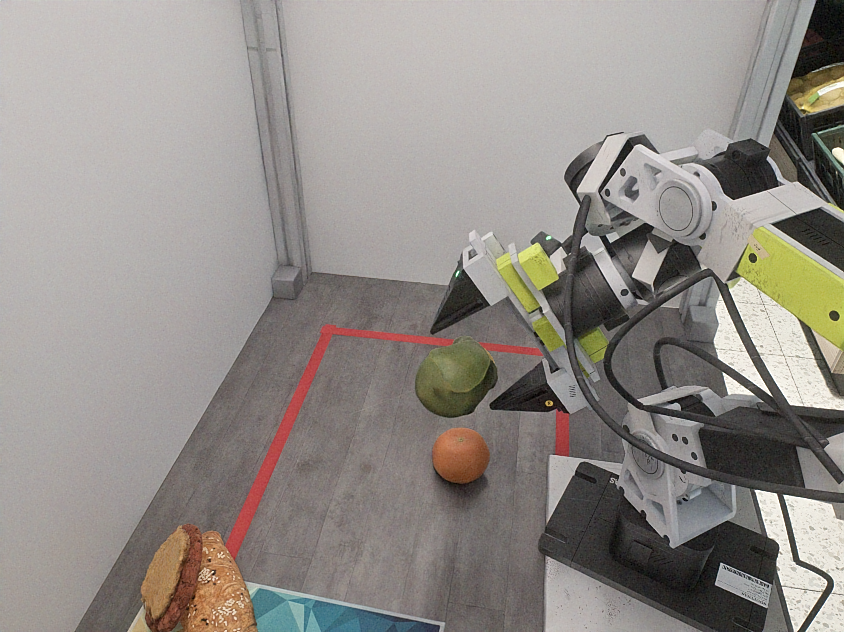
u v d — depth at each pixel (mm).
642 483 613
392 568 684
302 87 928
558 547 675
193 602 602
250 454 801
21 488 538
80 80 558
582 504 717
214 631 588
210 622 592
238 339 939
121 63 610
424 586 668
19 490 536
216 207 829
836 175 2056
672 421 558
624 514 629
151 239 690
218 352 879
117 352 651
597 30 825
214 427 835
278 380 904
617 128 892
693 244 489
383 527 722
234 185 874
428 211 1011
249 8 837
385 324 1002
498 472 783
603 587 652
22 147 501
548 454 805
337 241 1068
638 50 831
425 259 1062
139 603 652
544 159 933
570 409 625
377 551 699
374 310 1030
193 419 827
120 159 624
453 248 1042
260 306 1009
